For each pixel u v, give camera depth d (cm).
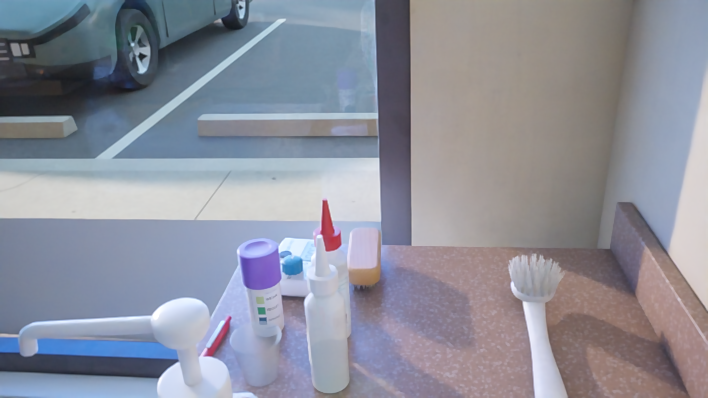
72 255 100.6
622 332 56.2
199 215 261.9
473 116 75.1
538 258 68.5
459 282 64.9
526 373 51.9
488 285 64.1
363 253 64.8
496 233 81.9
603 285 63.1
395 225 86.0
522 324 57.9
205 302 101.7
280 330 58.4
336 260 53.3
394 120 79.2
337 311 47.5
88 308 105.2
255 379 52.8
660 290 54.6
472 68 72.6
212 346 55.9
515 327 57.6
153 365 103.1
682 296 50.9
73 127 417.3
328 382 50.1
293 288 62.6
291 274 63.3
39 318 107.6
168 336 24.6
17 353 105.6
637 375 51.0
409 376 52.3
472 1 69.2
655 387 49.7
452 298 62.3
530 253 69.6
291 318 60.6
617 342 54.9
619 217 66.2
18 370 107.4
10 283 104.8
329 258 53.3
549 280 58.6
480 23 70.2
